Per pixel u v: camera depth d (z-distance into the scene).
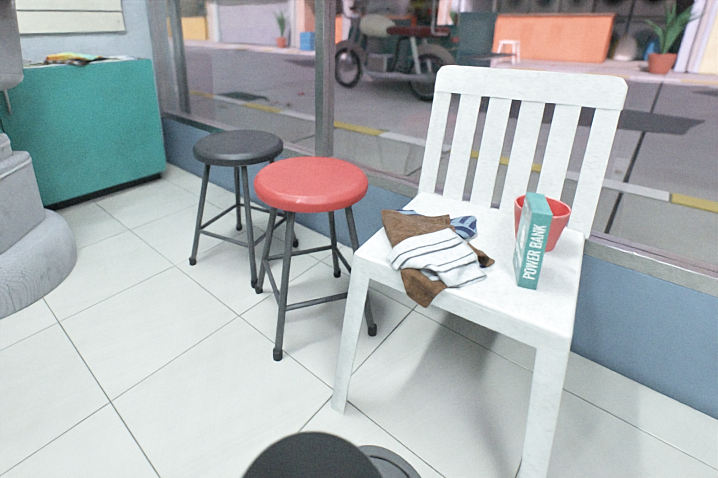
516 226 0.858
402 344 1.146
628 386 1.013
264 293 1.361
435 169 1.102
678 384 0.962
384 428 0.912
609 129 0.868
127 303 1.316
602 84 0.867
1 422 0.929
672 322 0.939
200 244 1.657
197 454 0.859
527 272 0.714
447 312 1.270
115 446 0.877
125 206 1.995
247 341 1.159
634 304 0.984
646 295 0.962
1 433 0.905
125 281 1.426
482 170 1.029
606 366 1.064
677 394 0.969
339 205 0.987
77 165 1.914
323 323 1.226
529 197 0.732
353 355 0.891
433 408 0.958
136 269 1.494
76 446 0.877
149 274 1.464
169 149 2.527
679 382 0.960
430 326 1.213
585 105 0.887
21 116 1.701
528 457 0.691
